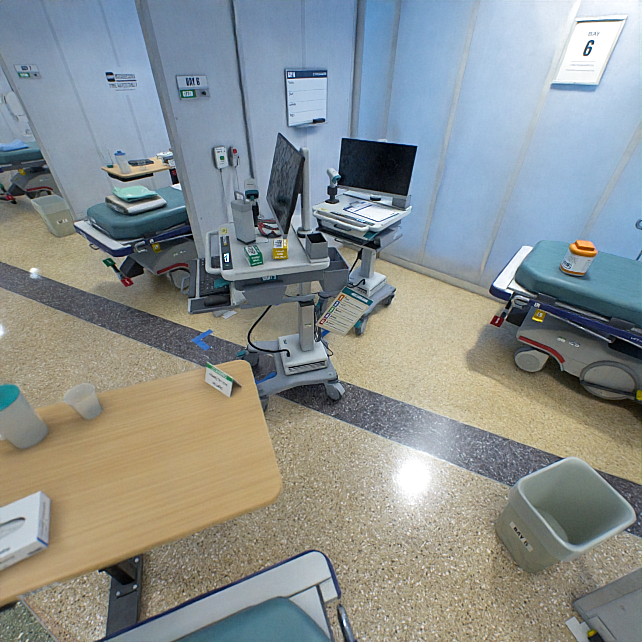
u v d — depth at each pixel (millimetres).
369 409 2069
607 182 2169
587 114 2078
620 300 1765
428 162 2832
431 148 2762
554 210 2426
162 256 2834
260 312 2847
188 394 1063
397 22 2487
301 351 2049
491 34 2186
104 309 2853
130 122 4376
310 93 2583
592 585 1384
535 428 1976
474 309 2920
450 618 1297
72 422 976
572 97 2084
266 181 2613
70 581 1373
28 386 2179
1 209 4668
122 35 3958
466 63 2342
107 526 761
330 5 2414
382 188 2203
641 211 2133
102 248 2537
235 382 1099
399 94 2721
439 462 1801
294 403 2098
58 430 955
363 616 1298
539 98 2183
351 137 3172
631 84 1905
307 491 1671
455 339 2601
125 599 1270
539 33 2043
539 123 2245
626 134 2012
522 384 2245
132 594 1282
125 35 3979
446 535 1524
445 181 2817
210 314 2816
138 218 2555
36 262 3486
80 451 905
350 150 2193
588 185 2237
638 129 1969
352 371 2320
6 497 809
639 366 1878
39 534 715
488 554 1467
